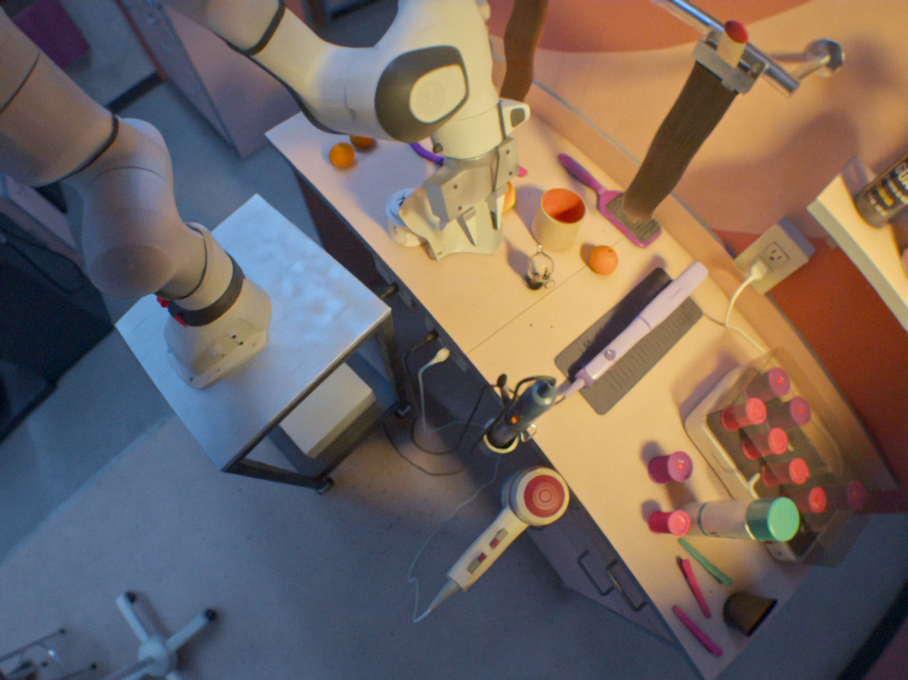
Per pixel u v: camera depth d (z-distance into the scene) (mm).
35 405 1711
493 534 584
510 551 1391
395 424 1530
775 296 551
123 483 1598
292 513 1500
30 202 1527
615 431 613
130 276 390
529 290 678
